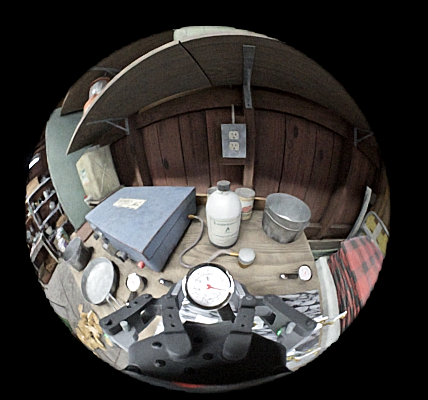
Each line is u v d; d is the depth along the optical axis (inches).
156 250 10.09
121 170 27.75
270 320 2.10
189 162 22.20
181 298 3.61
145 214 12.56
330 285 5.93
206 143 19.13
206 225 17.59
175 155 21.85
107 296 6.54
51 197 29.40
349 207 14.39
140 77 4.34
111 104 6.78
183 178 24.68
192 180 24.50
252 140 13.97
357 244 5.00
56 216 37.63
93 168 14.93
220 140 15.25
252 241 14.14
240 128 12.07
